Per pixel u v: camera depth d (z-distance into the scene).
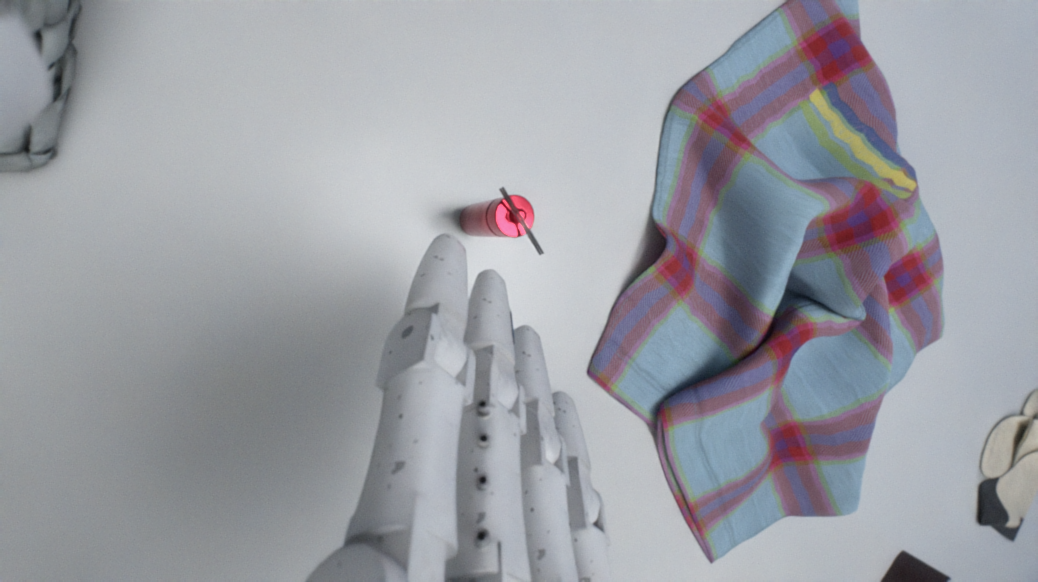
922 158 0.350
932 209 0.365
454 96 0.210
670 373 0.278
